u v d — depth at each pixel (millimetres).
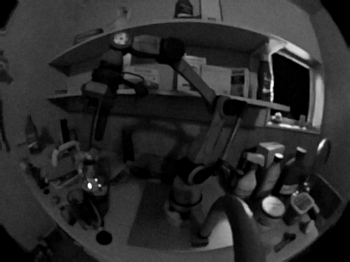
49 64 569
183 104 663
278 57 566
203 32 407
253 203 374
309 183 422
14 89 293
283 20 348
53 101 706
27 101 440
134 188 495
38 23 262
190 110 662
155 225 303
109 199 399
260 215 243
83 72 762
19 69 291
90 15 639
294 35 355
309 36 278
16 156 332
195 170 283
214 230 274
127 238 244
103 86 146
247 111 574
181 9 368
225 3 449
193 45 563
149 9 561
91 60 726
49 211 213
